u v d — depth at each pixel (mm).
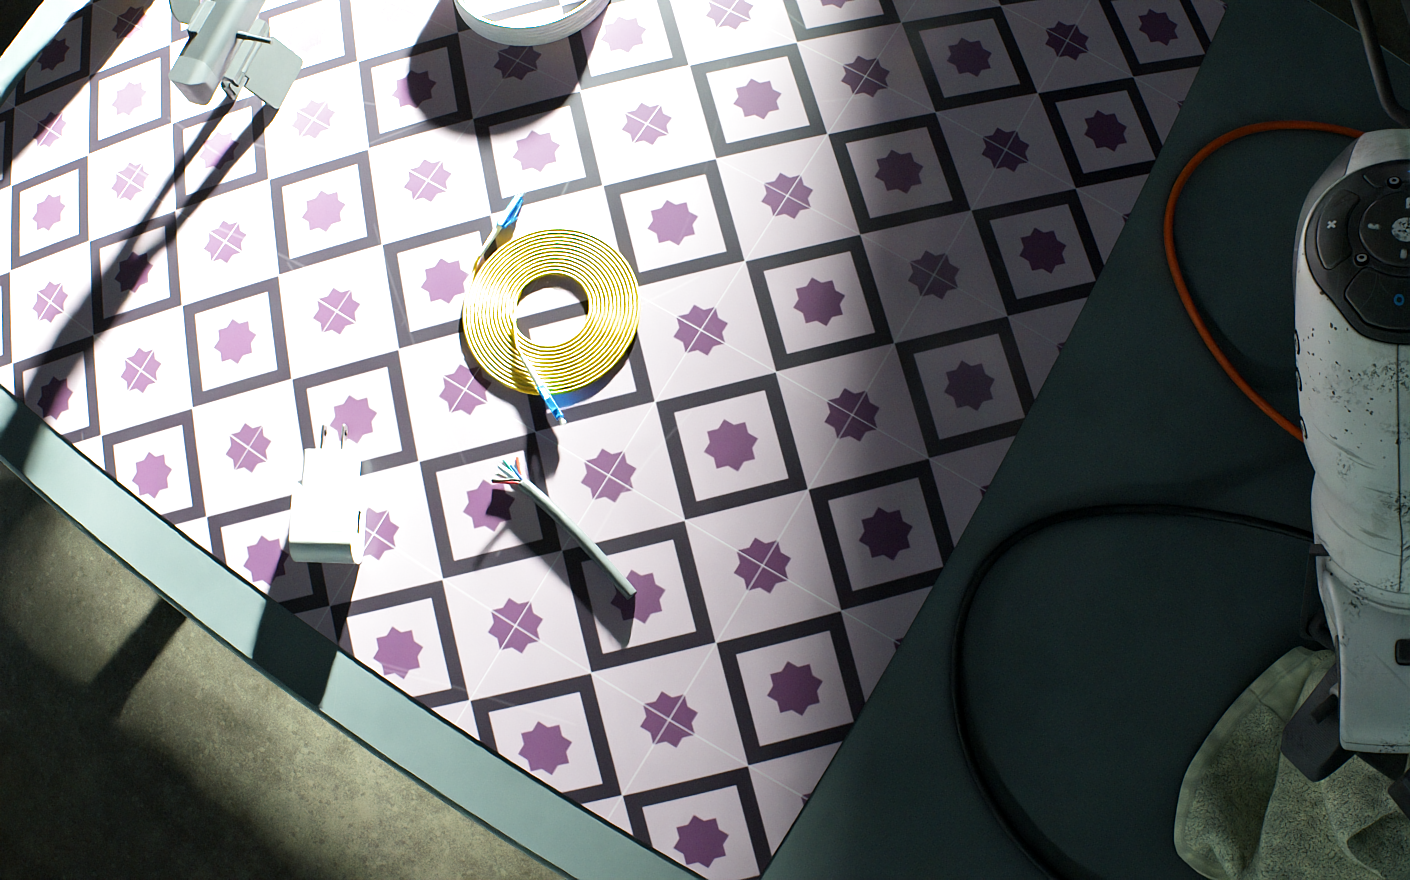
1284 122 688
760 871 594
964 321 662
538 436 649
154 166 694
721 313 665
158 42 718
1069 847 594
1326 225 323
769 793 604
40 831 1330
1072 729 609
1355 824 516
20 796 1340
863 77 700
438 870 1328
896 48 704
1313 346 328
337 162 691
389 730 613
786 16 710
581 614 626
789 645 622
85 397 658
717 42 706
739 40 706
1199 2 715
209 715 1371
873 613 625
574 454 647
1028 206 679
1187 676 615
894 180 683
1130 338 660
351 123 697
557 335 663
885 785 604
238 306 670
